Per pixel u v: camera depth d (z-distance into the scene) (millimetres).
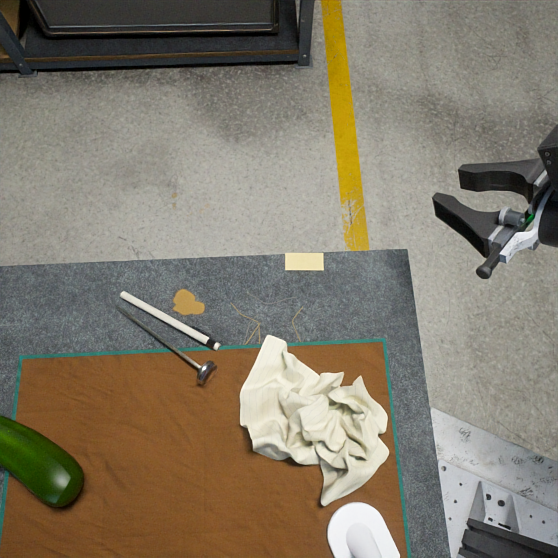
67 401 555
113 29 1677
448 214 516
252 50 1699
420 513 524
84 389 560
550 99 1743
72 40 1703
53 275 604
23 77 1747
